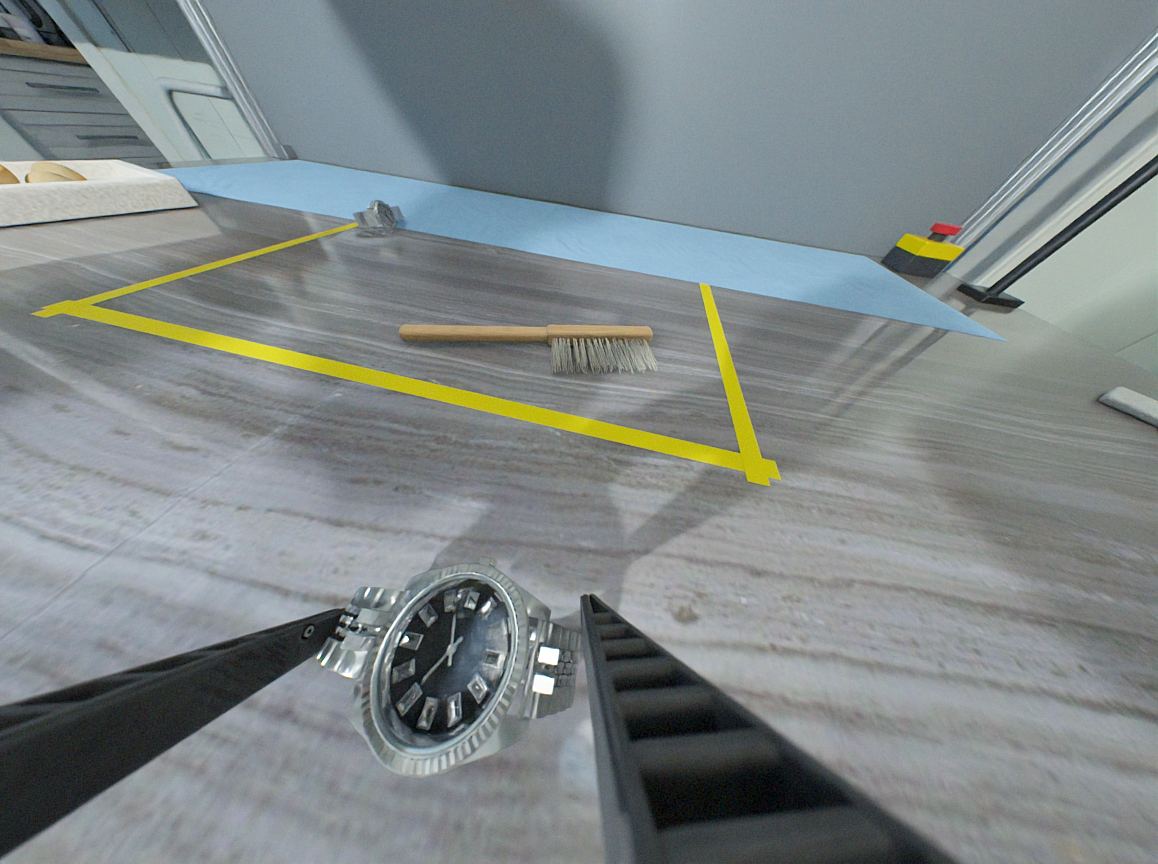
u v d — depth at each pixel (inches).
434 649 2.62
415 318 9.60
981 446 7.99
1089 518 6.59
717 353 10.01
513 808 3.04
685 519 5.54
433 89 21.39
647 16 16.96
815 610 4.67
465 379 7.72
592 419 7.16
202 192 16.71
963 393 9.87
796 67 17.21
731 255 19.01
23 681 3.30
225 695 2.17
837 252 22.89
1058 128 16.76
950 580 5.24
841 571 5.15
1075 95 15.94
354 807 2.94
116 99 50.02
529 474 5.88
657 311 11.91
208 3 20.47
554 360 8.47
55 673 3.36
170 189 13.98
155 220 13.15
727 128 19.70
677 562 4.97
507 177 24.63
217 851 2.70
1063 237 15.21
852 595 4.89
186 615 3.84
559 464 6.13
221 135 31.84
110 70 29.18
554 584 4.54
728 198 22.54
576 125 21.21
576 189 24.22
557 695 2.84
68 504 4.62
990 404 9.56
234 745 3.14
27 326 7.40
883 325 13.38
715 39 17.06
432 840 2.86
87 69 46.86
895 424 8.28
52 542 4.25
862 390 9.35
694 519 5.56
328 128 24.70
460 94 21.28
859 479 6.70
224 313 8.68
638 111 19.99
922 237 20.04
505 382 7.80
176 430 5.75
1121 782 3.65
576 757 3.33
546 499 5.54
